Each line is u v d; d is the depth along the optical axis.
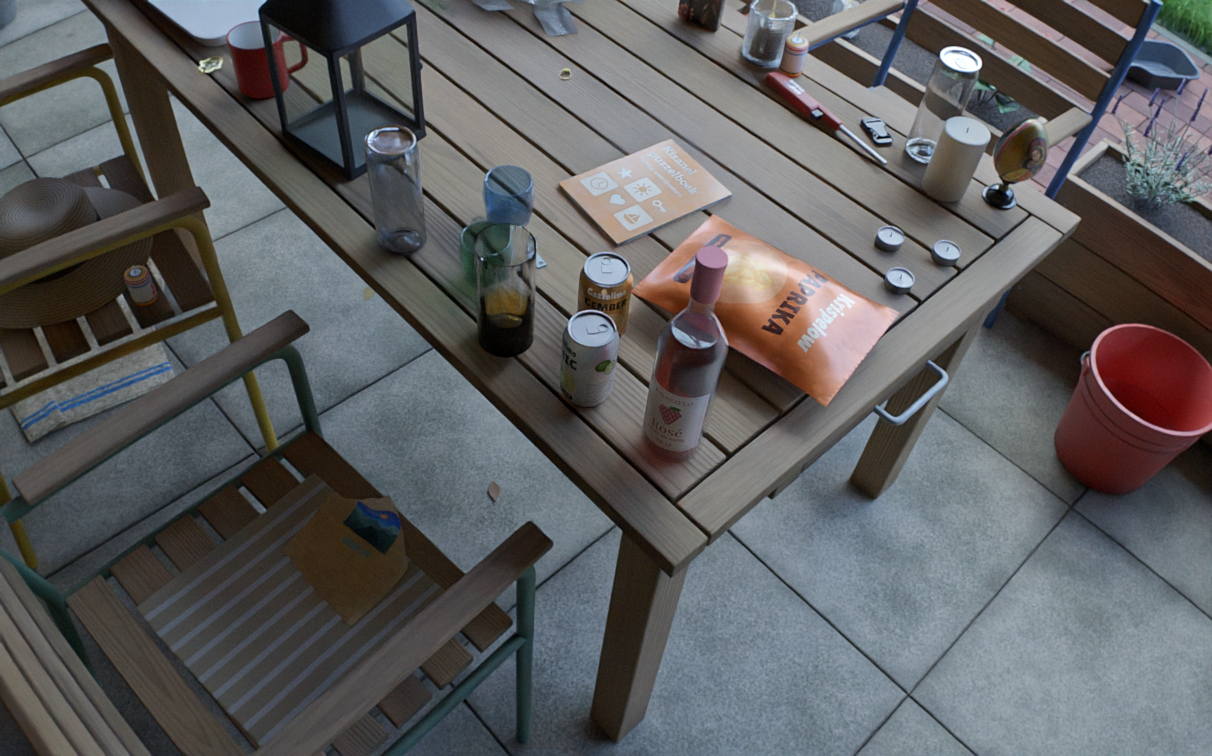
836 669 1.769
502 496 1.950
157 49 1.574
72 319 1.575
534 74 1.608
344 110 1.313
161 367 2.086
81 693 0.981
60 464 1.155
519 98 1.563
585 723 1.671
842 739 1.686
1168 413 2.075
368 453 1.992
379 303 2.261
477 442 2.030
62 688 0.939
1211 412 1.925
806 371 1.175
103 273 1.629
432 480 1.961
